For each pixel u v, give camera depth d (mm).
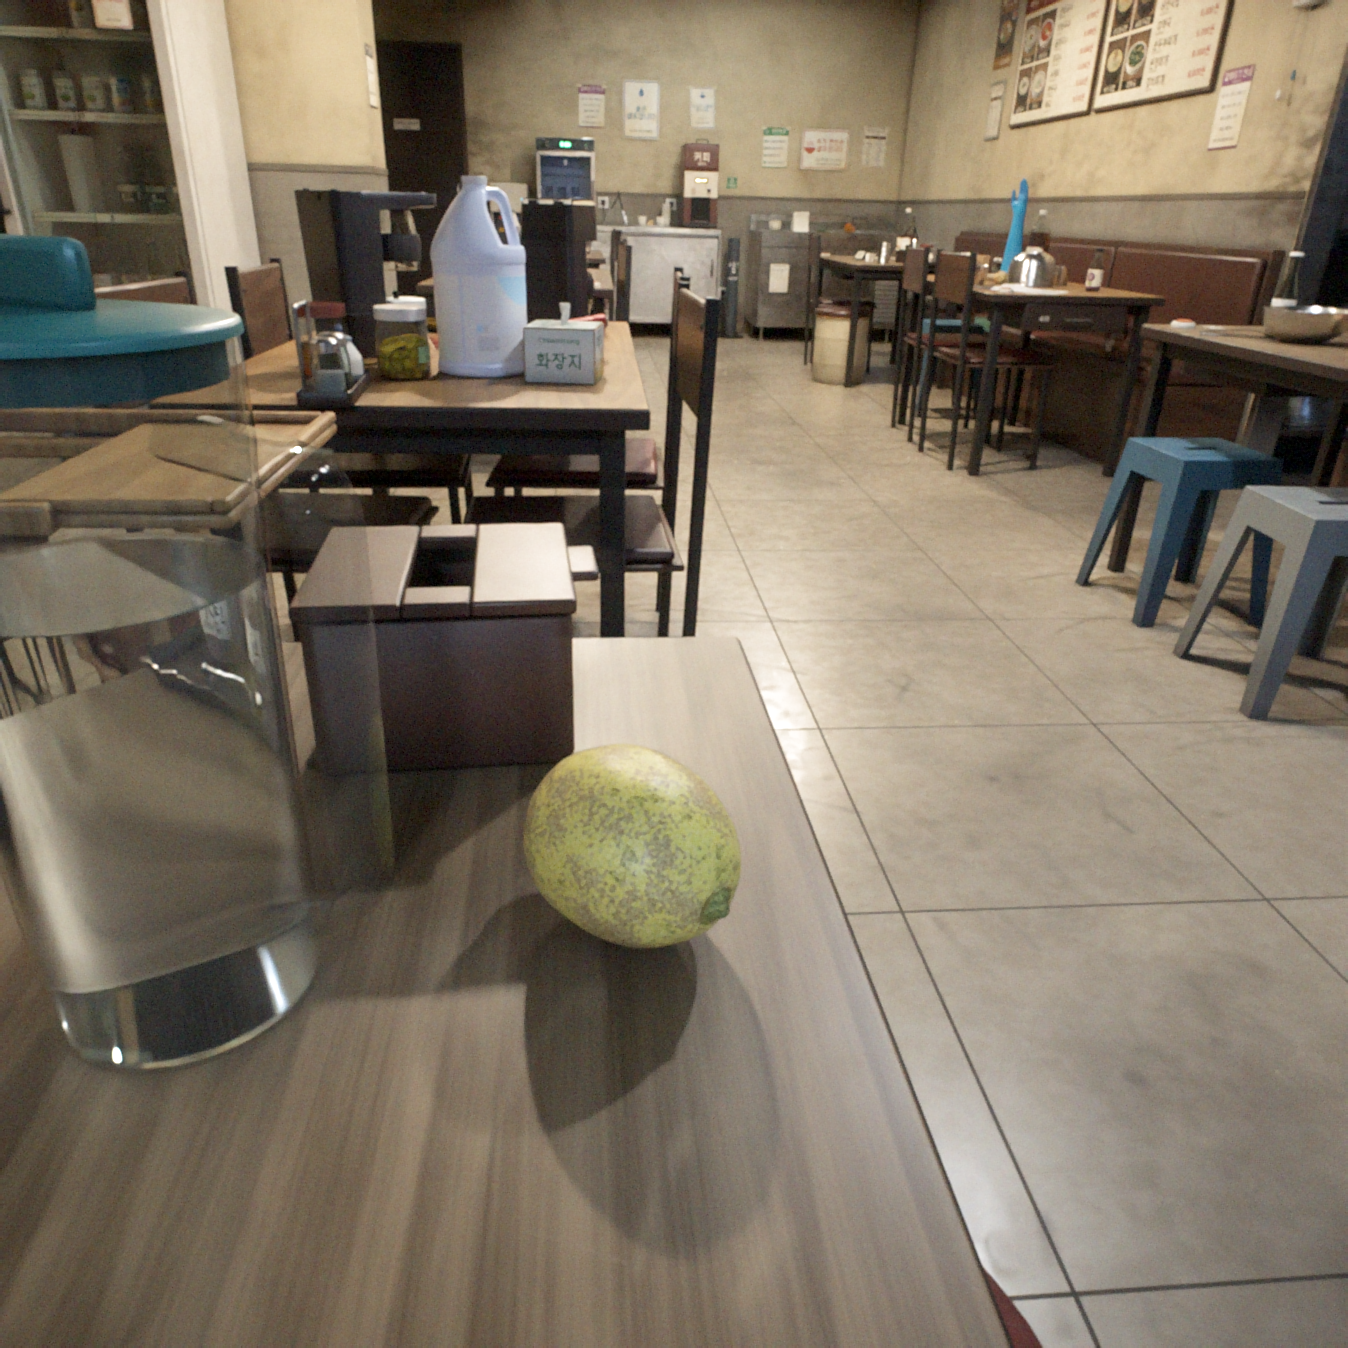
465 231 1548
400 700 477
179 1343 247
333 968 369
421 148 8006
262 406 1382
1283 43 3803
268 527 1719
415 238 1736
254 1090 317
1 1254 266
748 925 397
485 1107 314
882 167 8349
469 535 556
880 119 8195
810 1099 320
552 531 566
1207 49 4231
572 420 1419
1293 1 3747
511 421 1414
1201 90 4276
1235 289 3959
